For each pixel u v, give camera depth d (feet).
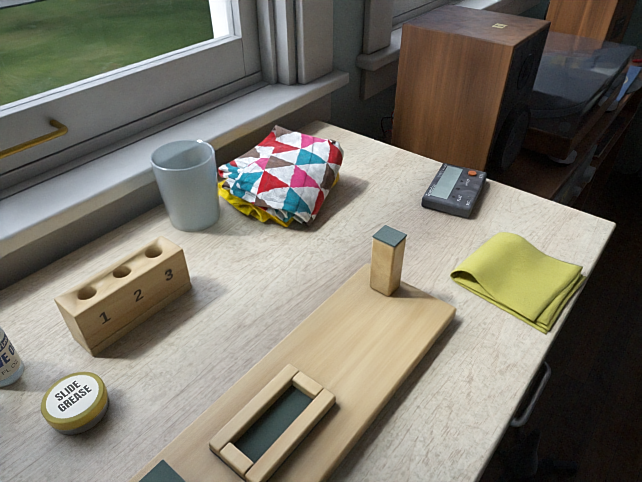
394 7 3.881
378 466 1.337
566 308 1.791
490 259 1.900
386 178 2.507
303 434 1.314
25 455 1.369
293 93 2.872
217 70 2.735
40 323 1.752
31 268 2.055
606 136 4.976
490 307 1.797
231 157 2.737
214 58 2.686
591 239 2.105
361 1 3.184
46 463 1.350
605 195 6.695
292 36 2.812
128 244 2.101
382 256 1.668
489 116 2.698
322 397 1.392
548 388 4.312
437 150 3.023
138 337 1.698
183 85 2.595
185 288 1.854
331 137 2.868
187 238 2.130
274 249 2.067
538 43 2.722
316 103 3.159
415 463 1.343
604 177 6.138
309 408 1.365
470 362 1.606
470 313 1.775
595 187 6.270
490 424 1.432
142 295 1.693
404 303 1.736
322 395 1.397
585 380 4.374
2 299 1.847
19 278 2.031
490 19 2.800
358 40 3.327
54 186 2.092
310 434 1.349
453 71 2.701
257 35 2.864
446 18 2.823
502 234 2.061
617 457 3.820
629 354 4.595
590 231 2.149
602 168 6.099
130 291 1.643
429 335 1.621
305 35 2.803
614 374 4.421
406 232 2.153
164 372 1.583
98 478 1.317
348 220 2.225
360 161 2.645
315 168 2.234
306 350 1.576
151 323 1.748
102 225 2.247
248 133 2.626
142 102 2.442
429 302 1.739
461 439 1.397
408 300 1.747
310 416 1.345
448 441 1.392
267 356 1.558
